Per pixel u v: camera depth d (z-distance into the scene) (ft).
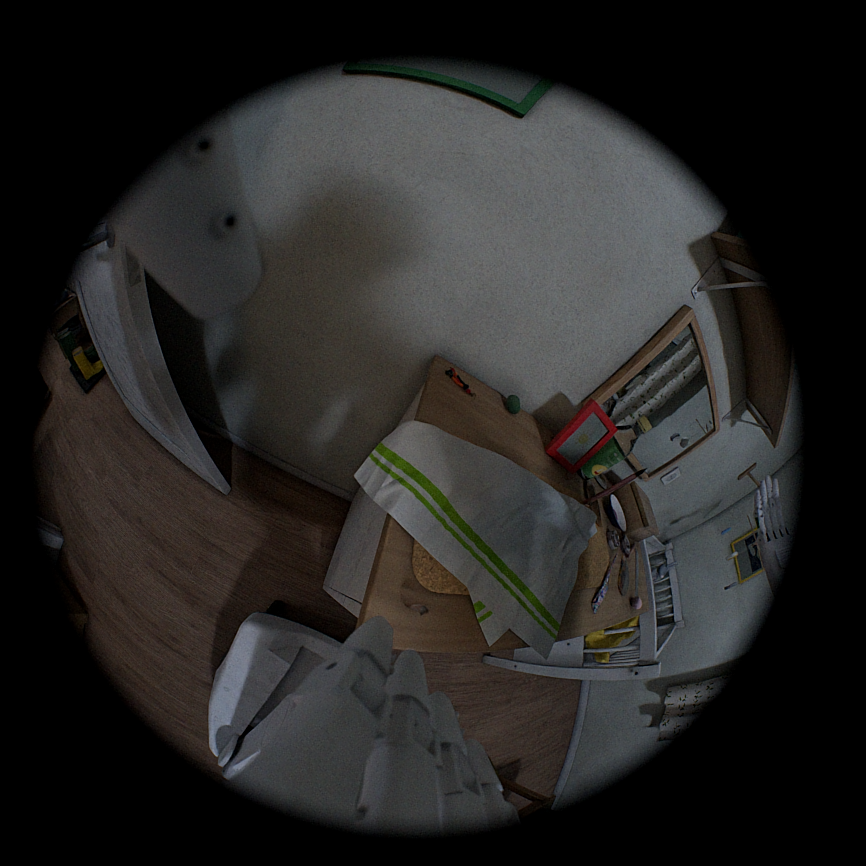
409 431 0.793
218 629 1.471
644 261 0.523
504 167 0.450
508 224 0.687
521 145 0.323
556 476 1.227
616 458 1.173
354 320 1.264
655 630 0.906
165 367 0.836
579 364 1.151
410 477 0.725
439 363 1.261
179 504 1.965
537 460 1.204
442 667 2.405
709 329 0.507
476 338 1.223
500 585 0.639
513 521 0.826
